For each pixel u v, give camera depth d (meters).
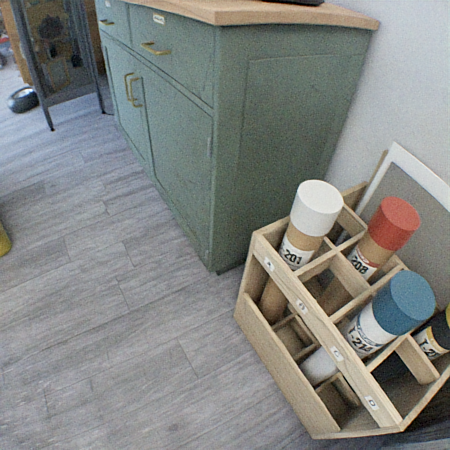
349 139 0.755
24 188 1.393
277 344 0.717
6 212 1.288
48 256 1.126
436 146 0.519
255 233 0.604
